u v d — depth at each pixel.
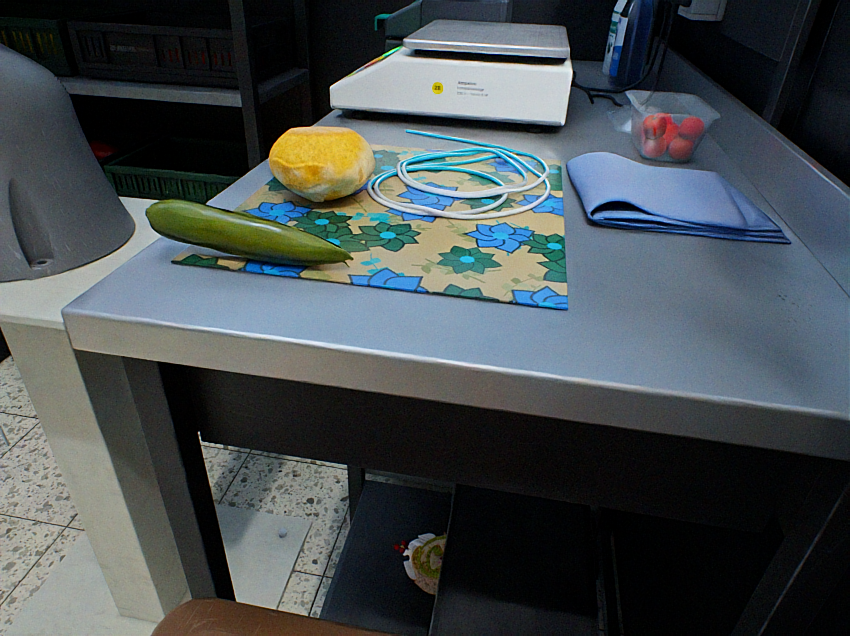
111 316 0.408
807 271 0.498
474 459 0.467
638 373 0.369
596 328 0.412
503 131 0.852
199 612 0.491
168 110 1.733
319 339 0.391
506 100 0.818
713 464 0.426
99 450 0.890
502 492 0.880
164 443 0.481
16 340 0.797
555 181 0.665
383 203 0.584
